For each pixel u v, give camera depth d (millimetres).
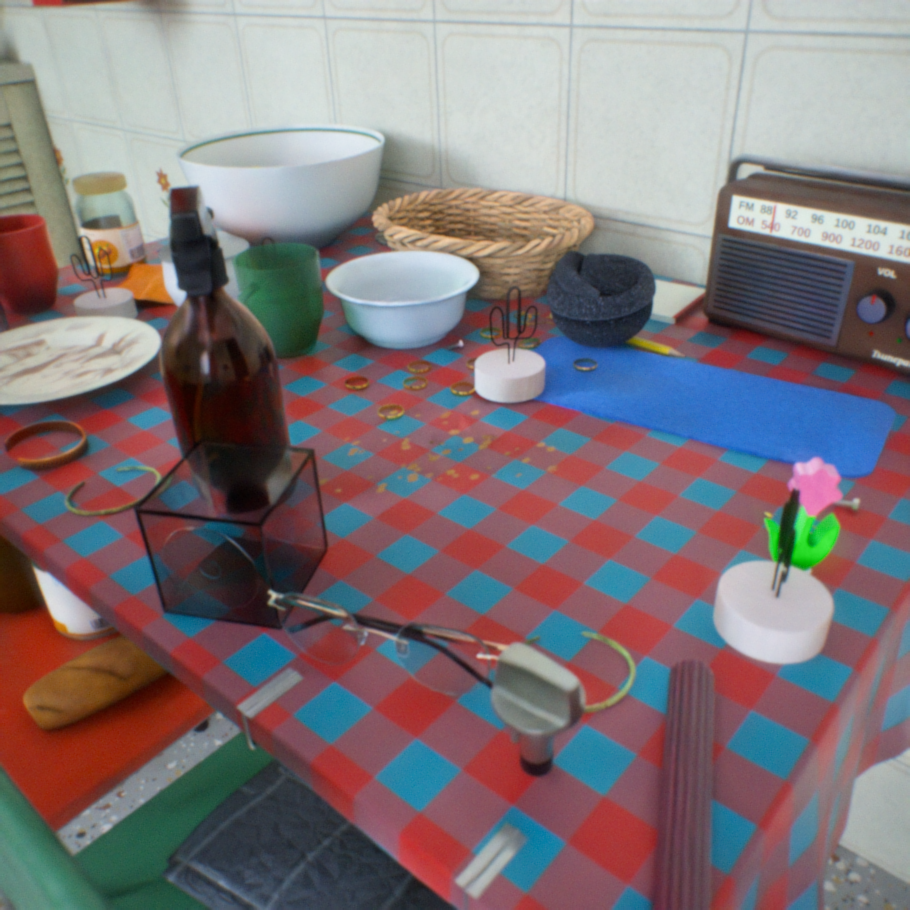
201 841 685
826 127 794
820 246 727
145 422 708
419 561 536
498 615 491
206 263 484
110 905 293
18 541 588
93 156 1706
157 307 934
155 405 733
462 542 552
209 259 485
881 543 535
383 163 1188
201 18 1311
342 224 1049
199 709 834
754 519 561
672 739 389
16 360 811
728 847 363
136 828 722
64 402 745
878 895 1108
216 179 977
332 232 1056
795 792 392
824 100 785
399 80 1105
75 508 602
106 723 821
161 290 946
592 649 465
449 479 616
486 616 491
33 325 850
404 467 633
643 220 960
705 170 888
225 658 470
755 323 798
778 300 773
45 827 318
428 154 1127
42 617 956
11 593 941
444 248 880
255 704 439
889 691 543
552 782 393
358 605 503
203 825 711
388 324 783
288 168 957
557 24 927
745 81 824
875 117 764
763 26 793
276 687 447
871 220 688
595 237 1011
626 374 745
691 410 685
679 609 490
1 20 1715
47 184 1812
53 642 921
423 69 1072
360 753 411
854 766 503
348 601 506
